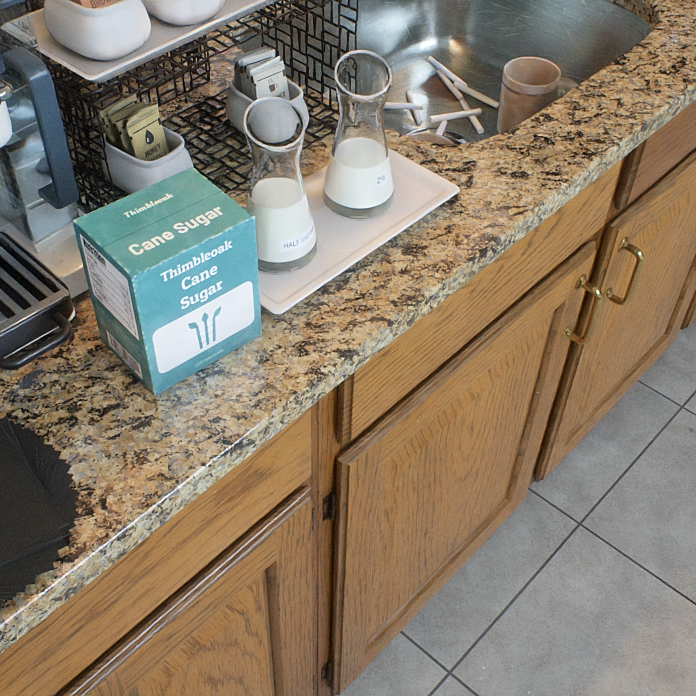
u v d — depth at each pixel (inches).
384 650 61.72
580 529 68.68
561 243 43.10
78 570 25.30
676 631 63.26
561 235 42.56
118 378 29.94
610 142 40.09
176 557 30.67
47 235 32.08
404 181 37.32
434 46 60.02
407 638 62.35
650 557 67.21
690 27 47.54
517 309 44.06
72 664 29.14
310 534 38.31
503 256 38.61
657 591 65.32
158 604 31.41
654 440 74.70
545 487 71.21
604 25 52.87
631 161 45.66
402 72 58.61
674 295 66.62
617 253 50.63
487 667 61.10
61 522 25.37
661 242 56.50
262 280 33.00
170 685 35.62
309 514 37.16
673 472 72.54
